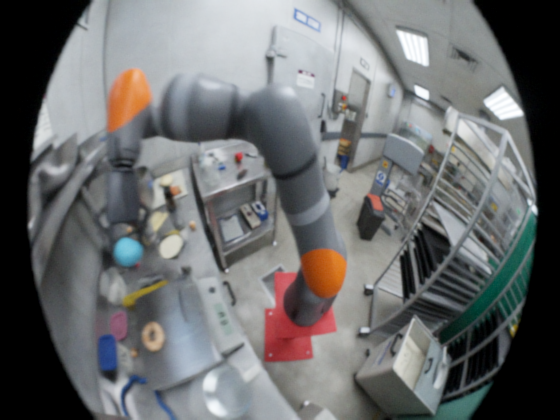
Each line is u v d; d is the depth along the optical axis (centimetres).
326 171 250.7
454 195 197.5
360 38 169.8
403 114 475.3
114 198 18.6
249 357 40.0
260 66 122.6
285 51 117.9
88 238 29.6
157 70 68.0
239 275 153.9
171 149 108.6
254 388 32.6
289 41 114.8
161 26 49.2
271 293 146.1
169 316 35.7
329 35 141.1
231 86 27.1
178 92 19.6
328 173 247.3
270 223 174.8
